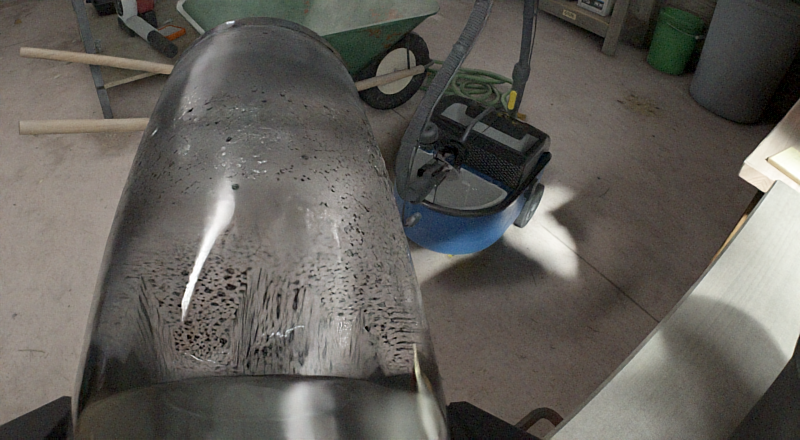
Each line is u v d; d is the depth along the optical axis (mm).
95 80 1853
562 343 1223
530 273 1428
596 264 1454
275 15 1904
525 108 2238
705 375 240
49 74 2454
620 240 1540
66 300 1284
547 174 1829
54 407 68
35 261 1392
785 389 159
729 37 2092
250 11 1849
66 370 1106
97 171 1771
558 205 1683
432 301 1345
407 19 1539
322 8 1992
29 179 1718
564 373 1149
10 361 1104
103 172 1767
